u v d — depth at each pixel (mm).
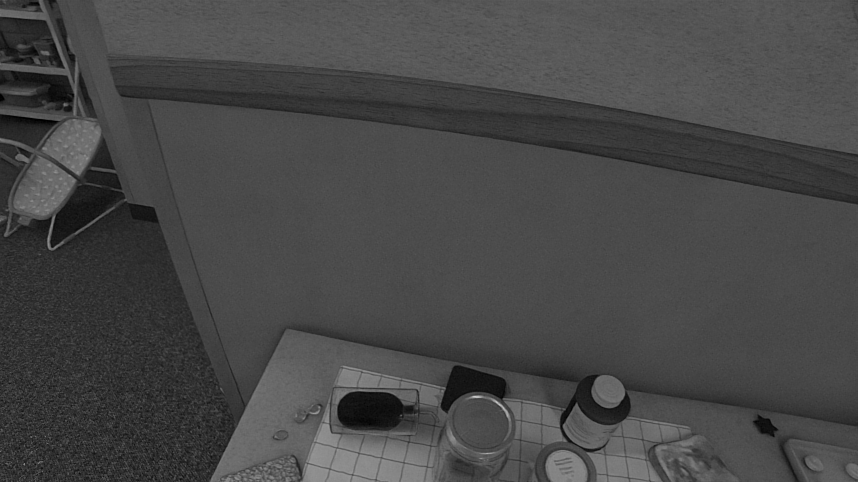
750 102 487
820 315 651
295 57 563
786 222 569
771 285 636
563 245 666
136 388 1521
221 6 535
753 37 445
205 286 887
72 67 2778
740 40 450
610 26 472
